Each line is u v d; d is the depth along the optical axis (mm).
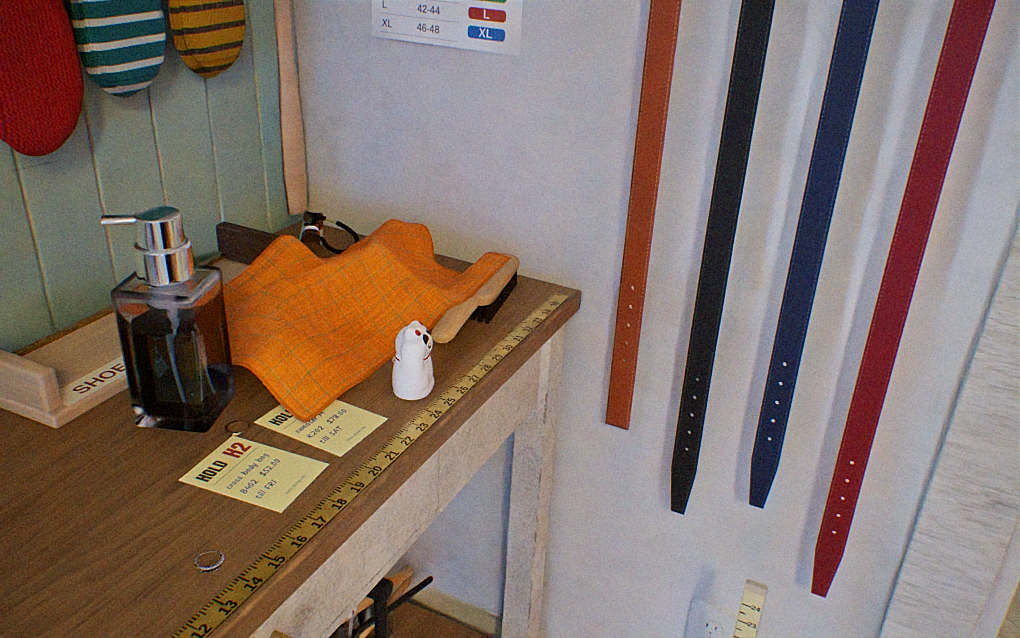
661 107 950
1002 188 882
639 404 1181
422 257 1122
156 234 729
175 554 668
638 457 1218
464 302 978
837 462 1021
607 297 1135
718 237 979
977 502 1007
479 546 1435
